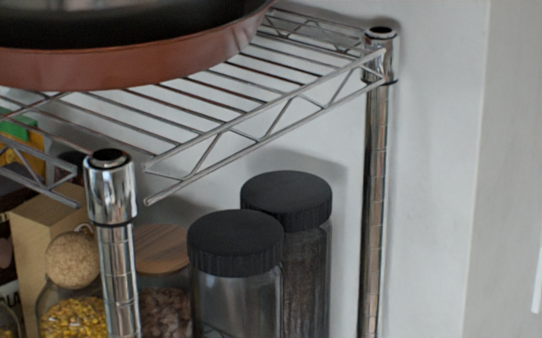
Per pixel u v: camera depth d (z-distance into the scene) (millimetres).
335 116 1035
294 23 950
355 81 1003
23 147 714
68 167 686
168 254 1082
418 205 1006
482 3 882
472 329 1048
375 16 960
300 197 972
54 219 1047
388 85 909
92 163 674
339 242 1092
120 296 715
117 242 697
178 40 774
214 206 1201
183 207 1238
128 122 1250
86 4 762
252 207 959
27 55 762
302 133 1072
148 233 1122
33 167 1248
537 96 1014
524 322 1168
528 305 1162
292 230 955
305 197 972
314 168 1078
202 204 1214
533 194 1077
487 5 879
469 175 955
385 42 890
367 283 1003
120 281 710
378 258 991
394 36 900
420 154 983
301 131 1072
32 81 785
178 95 1174
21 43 788
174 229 1129
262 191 983
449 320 1031
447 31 915
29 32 780
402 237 1034
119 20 775
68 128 1334
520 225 1072
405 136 987
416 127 975
